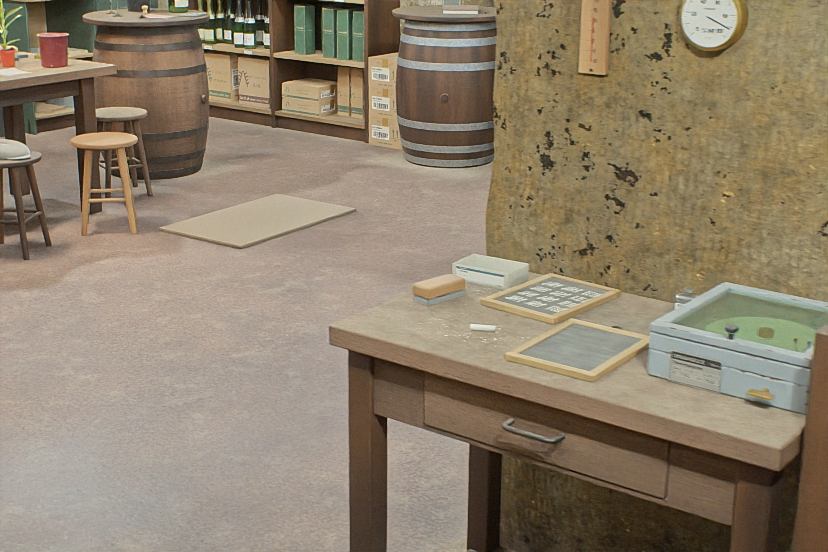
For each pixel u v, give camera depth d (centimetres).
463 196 716.6
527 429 218.5
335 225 655.6
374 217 671.6
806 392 197.1
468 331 233.1
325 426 418.4
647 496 207.5
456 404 226.7
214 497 370.4
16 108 694.5
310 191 724.6
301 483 379.2
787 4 230.6
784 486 253.1
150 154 740.0
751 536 196.6
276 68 890.9
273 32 881.9
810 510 191.7
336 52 862.6
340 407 433.3
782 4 231.2
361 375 238.1
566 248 271.2
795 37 231.1
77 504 365.5
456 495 372.8
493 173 279.7
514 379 213.1
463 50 759.5
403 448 402.9
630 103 254.1
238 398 439.9
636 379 211.7
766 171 240.3
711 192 248.0
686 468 201.9
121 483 378.3
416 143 783.7
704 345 205.8
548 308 242.9
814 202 236.0
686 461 201.6
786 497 253.4
